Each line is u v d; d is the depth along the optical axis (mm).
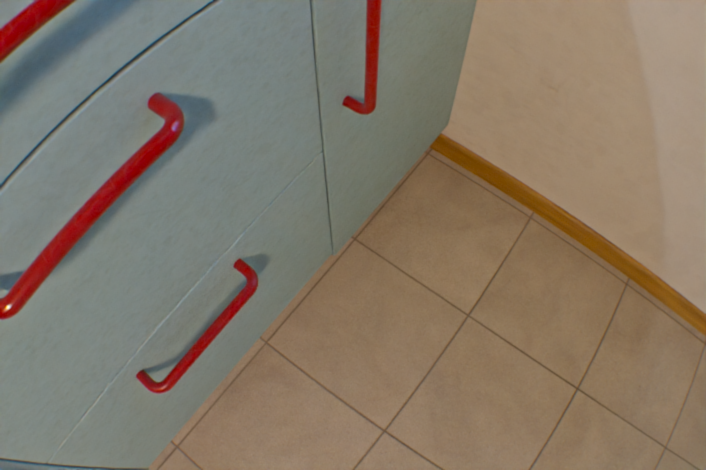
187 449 827
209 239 493
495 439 844
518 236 1055
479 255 1031
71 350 372
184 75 323
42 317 317
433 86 822
